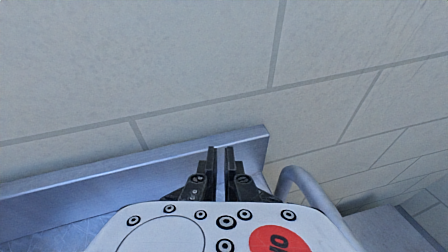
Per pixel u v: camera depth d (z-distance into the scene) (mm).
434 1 262
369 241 703
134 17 186
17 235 281
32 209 252
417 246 690
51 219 277
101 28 185
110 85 224
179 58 224
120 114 254
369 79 333
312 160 484
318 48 263
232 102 289
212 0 193
